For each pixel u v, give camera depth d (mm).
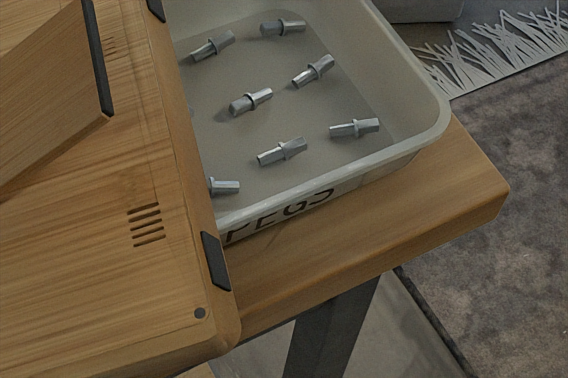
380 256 410
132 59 357
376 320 1231
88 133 302
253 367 1179
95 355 308
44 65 319
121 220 328
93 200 333
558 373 1208
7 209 339
